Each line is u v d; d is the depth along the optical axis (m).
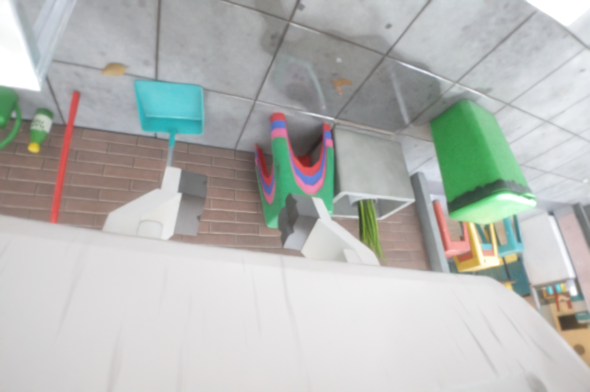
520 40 1.095
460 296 0.094
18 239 0.051
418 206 2.031
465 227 2.617
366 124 1.532
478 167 1.269
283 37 1.031
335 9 0.947
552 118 1.598
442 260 1.831
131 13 0.888
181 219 0.103
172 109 1.298
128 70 1.085
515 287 5.875
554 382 0.076
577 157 2.081
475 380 0.068
